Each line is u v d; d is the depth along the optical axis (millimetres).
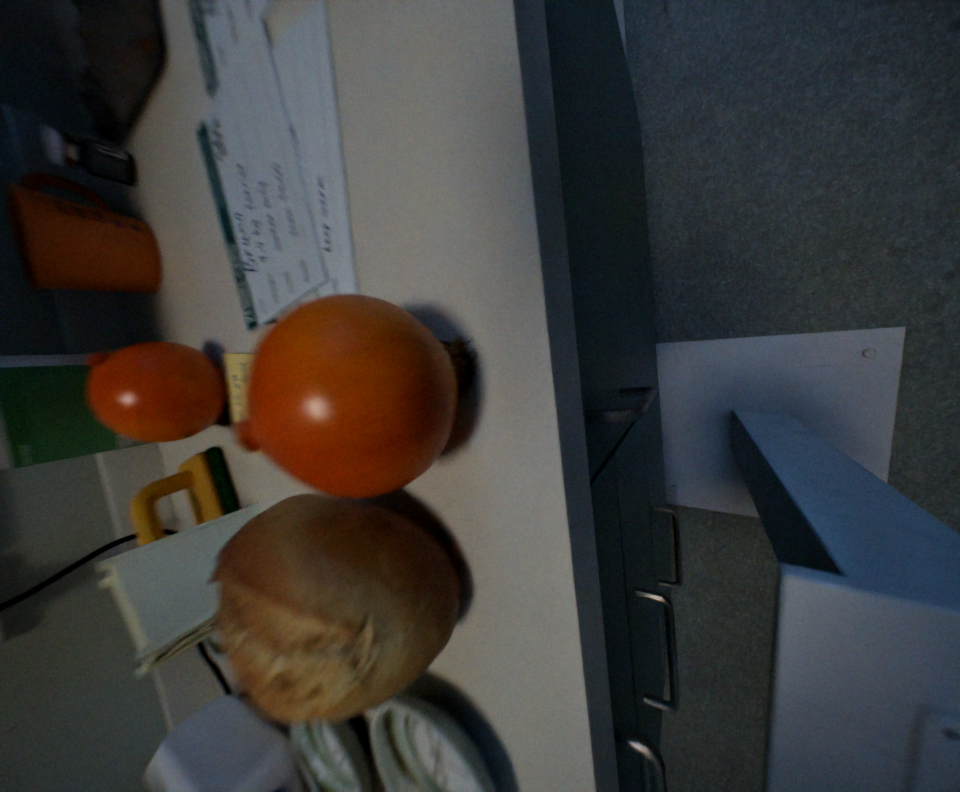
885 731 148
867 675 148
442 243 147
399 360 104
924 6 594
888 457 698
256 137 200
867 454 714
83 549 375
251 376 104
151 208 311
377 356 101
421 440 112
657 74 808
